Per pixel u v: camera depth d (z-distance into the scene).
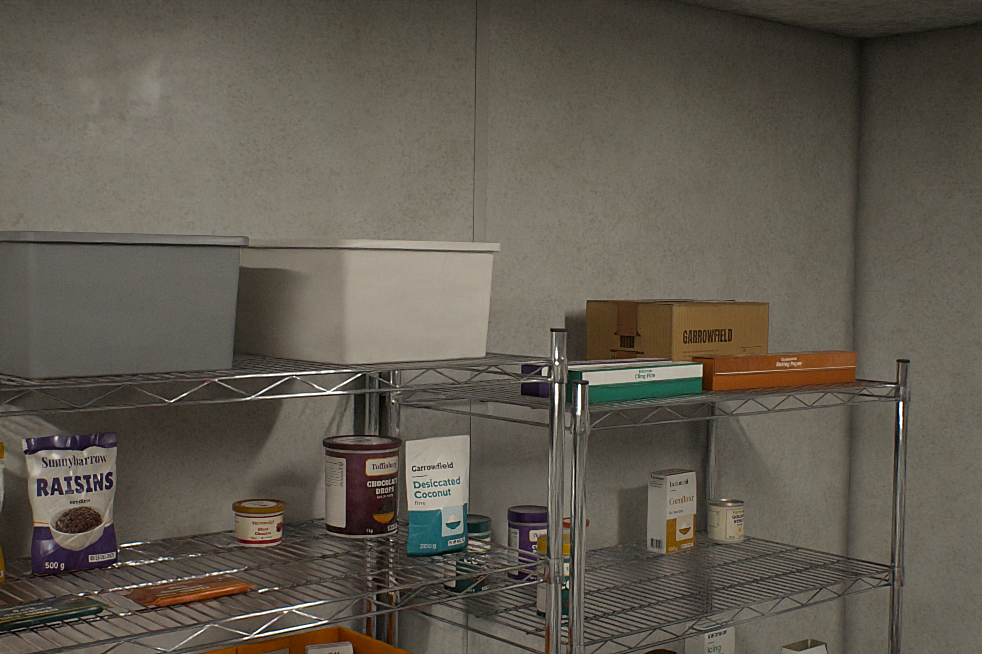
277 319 1.933
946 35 3.159
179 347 1.667
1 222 1.967
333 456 2.161
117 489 2.104
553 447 2.013
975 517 3.127
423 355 1.919
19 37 1.971
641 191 2.845
